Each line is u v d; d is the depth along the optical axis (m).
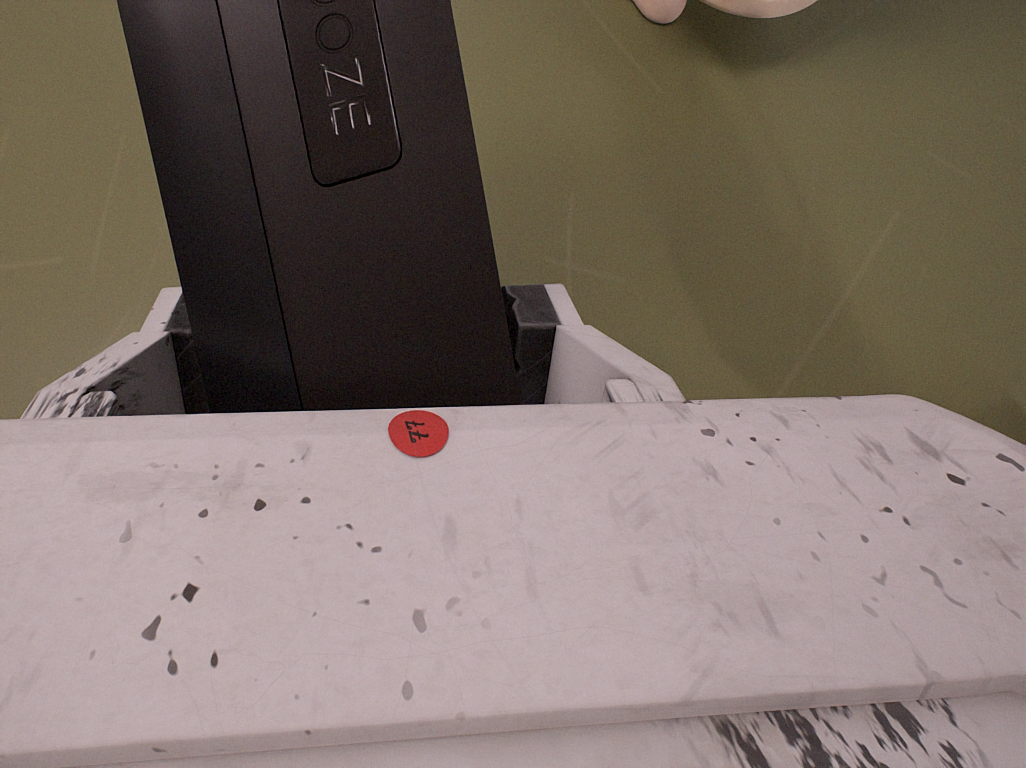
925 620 0.061
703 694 0.054
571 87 0.352
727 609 0.061
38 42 0.353
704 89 0.354
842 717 0.056
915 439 0.081
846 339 0.307
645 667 0.056
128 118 0.338
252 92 0.096
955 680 0.057
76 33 0.356
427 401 0.104
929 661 0.058
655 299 0.311
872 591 0.063
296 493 0.070
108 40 0.355
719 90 0.354
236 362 0.099
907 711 0.056
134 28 0.093
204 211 0.097
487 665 0.056
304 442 0.076
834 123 0.349
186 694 0.052
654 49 0.363
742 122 0.347
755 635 0.059
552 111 0.346
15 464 0.071
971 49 0.369
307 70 0.096
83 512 0.067
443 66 0.099
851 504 0.072
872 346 0.306
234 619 0.058
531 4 0.371
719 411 0.085
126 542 0.064
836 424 0.083
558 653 0.057
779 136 0.345
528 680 0.055
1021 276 0.320
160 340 0.108
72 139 0.333
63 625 0.057
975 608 0.062
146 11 0.093
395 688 0.054
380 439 0.077
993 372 0.303
